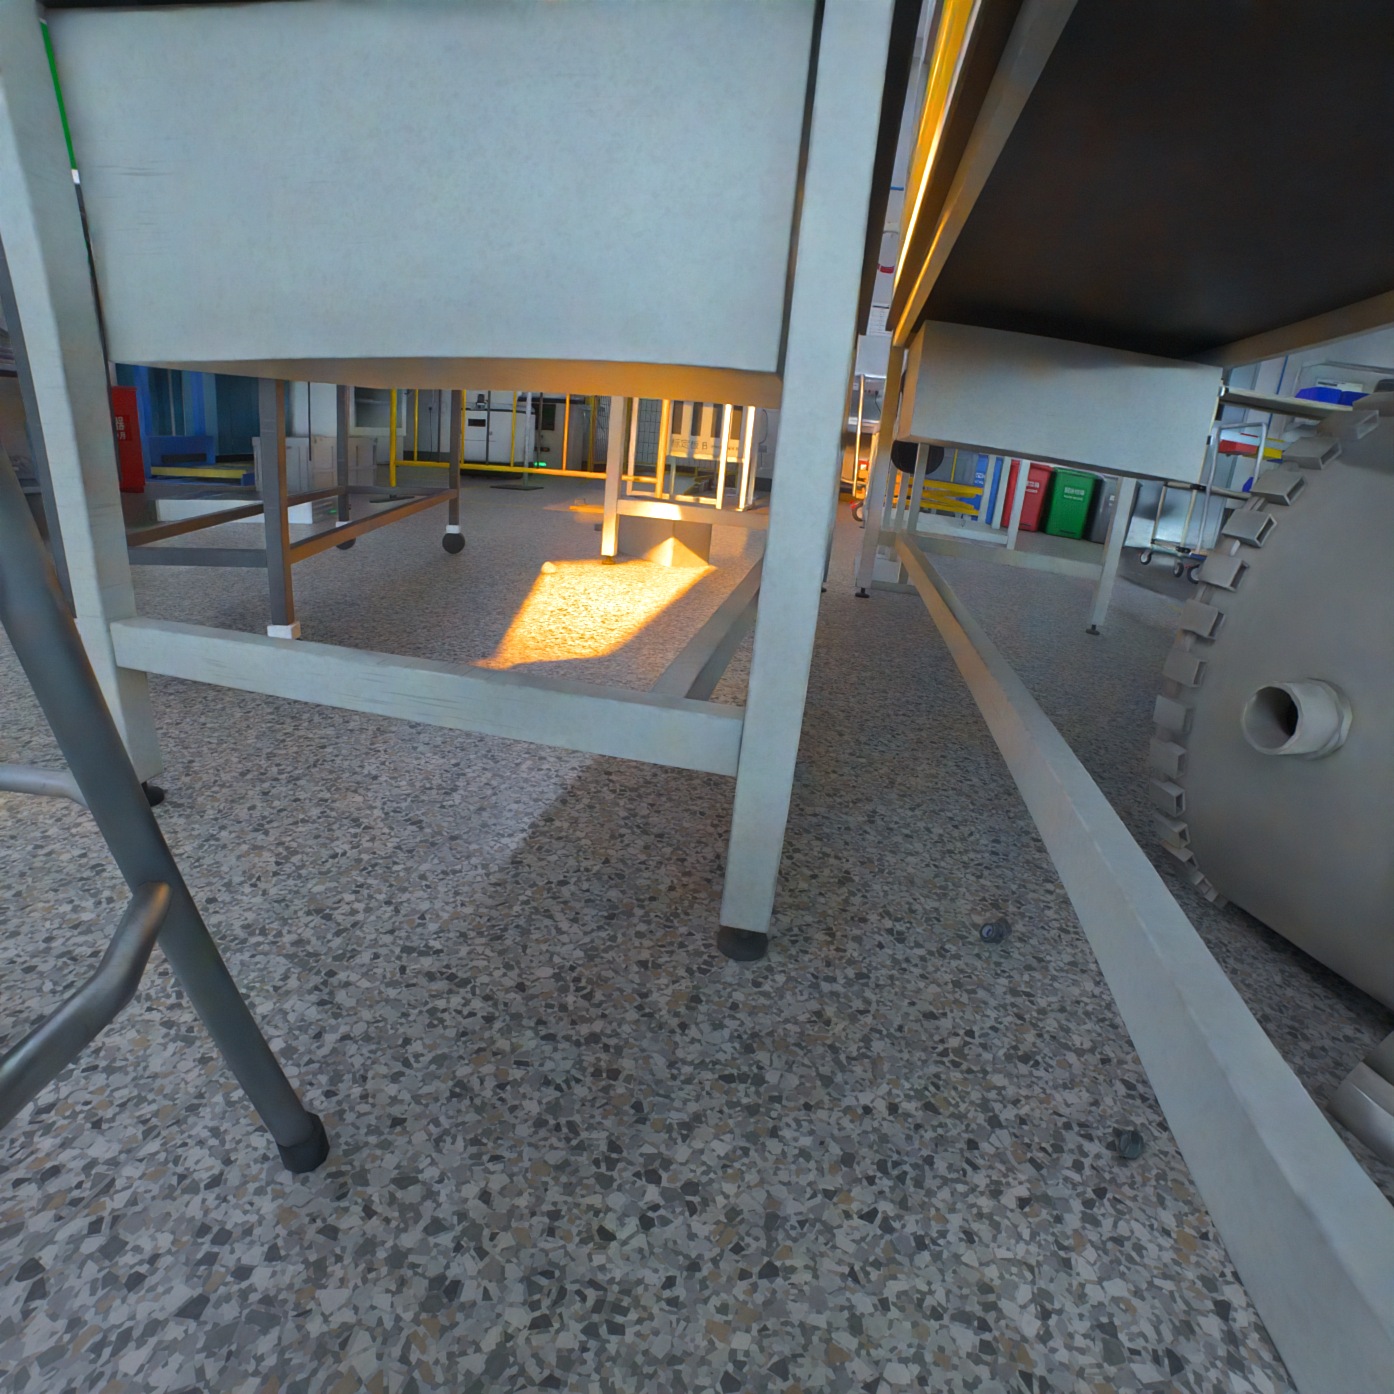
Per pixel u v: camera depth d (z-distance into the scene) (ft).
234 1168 1.154
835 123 1.226
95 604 1.954
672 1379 0.940
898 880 2.354
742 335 1.546
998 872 2.445
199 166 1.610
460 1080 1.436
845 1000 1.797
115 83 1.576
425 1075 1.433
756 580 3.461
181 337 1.780
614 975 1.812
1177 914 1.066
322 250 1.633
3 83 1.480
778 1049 1.622
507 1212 1.169
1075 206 2.711
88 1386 0.848
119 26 1.529
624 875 2.244
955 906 2.233
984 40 1.715
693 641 2.315
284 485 3.180
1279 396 12.338
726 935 1.961
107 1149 1.143
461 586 5.881
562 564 7.187
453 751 2.946
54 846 1.962
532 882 2.155
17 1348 0.875
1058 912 2.232
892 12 1.146
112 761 0.813
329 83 1.490
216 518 4.476
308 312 1.696
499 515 10.762
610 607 5.599
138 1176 1.108
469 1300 1.013
